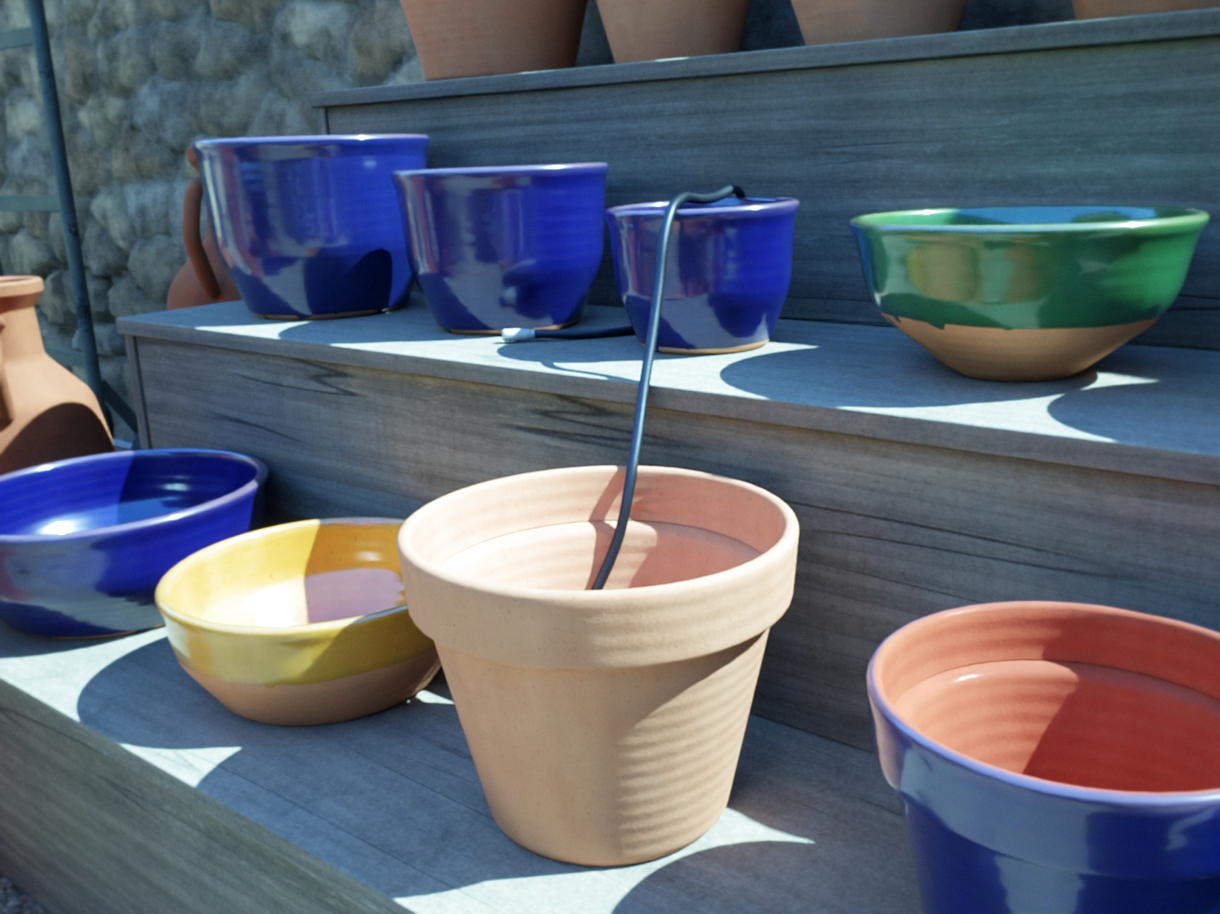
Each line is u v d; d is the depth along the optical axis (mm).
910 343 945
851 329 1024
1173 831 442
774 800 740
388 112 1374
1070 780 622
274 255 1164
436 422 1000
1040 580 687
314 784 780
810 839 697
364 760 808
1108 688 613
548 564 797
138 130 2351
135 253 2443
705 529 789
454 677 664
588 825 660
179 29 2166
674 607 593
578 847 669
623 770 642
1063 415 691
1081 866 455
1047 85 898
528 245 1020
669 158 1136
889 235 748
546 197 1014
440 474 1013
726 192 965
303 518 1163
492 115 1270
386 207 1184
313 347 1071
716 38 1220
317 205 1146
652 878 666
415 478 1036
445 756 809
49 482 1183
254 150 1127
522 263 1023
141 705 903
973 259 711
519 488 793
